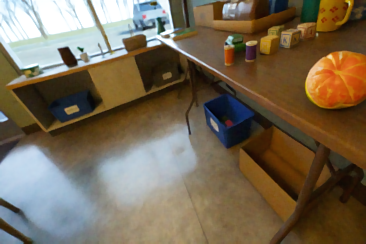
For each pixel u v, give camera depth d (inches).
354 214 31.09
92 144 63.29
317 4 25.16
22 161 62.81
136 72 75.38
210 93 78.93
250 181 38.83
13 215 44.56
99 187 46.31
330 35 19.71
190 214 35.94
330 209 32.24
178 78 88.49
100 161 54.79
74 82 77.21
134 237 34.36
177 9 83.67
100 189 45.70
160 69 90.77
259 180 34.83
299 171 38.70
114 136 64.88
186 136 57.02
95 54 76.82
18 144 73.22
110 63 69.05
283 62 16.00
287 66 15.10
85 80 78.78
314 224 30.74
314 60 15.05
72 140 68.07
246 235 31.07
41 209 44.34
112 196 43.18
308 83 9.31
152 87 86.80
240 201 36.21
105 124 73.63
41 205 45.35
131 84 76.72
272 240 22.84
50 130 70.22
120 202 41.36
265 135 41.72
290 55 17.11
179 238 32.67
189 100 77.15
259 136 40.46
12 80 68.46
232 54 17.41
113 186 45.68
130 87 77.12
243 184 39.24
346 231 29.34
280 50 18.91
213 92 79.20
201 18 45.00
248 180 39.68
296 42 18.82
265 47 18.37
